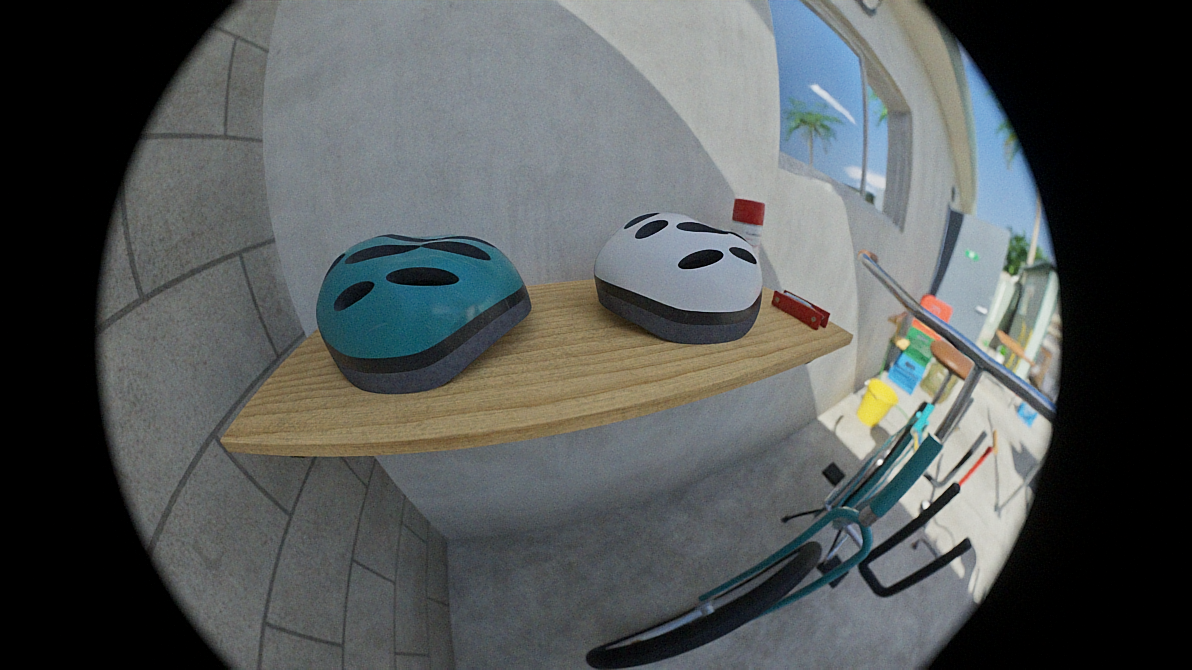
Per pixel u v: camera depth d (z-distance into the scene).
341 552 0.312
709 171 0.454
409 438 0.179
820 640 0.330
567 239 0.462
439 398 0.221
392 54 0.217
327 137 0.251
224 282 0.178
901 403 1.278
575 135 0.375
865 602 0.359
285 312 0.329
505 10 0.226
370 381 0.214
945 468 0.628
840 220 0.610
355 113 0.251
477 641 0.522
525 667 0.457
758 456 1.207
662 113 0.380
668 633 0.275
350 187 0.310
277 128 0.195
